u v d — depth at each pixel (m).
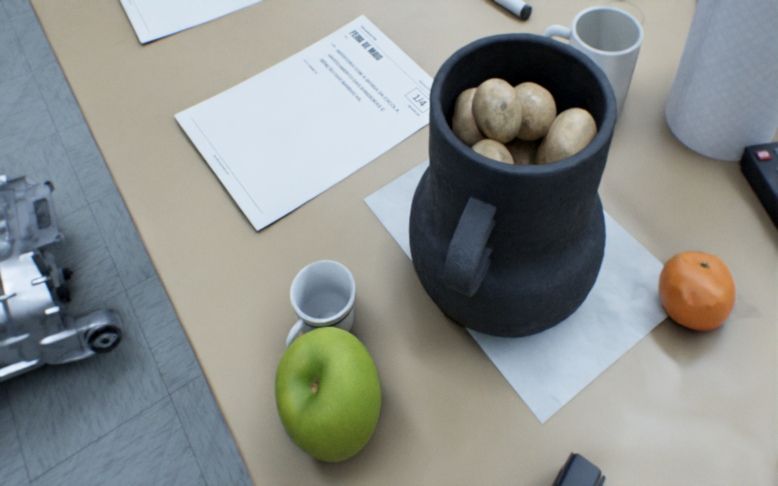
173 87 0.893
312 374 0.549
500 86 0.558
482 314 0.610
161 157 0.819
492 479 0.583
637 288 0.690
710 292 0.627
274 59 0.922
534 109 0.587
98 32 0.964
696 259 0.653
